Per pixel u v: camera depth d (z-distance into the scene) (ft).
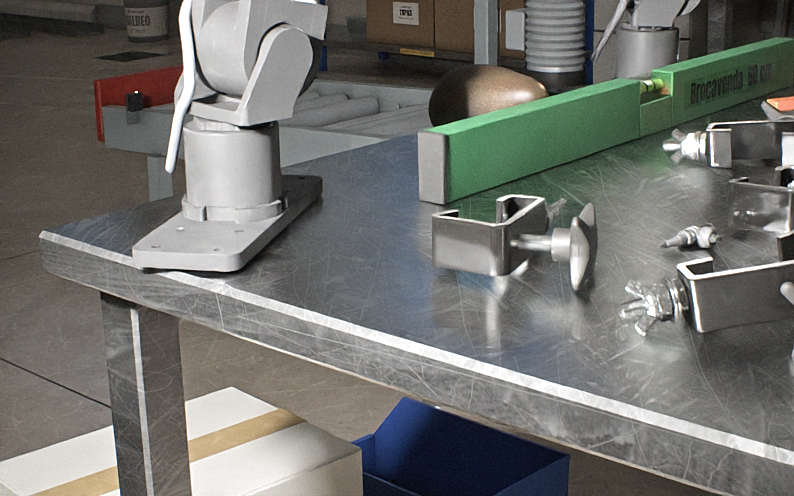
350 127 9.372
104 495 4.333
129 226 2.941
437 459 6.088
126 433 3.044
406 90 10.346
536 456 5.651
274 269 2.619
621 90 3.577
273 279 2.559
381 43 20.445
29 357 9.373
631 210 2.978
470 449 5.923
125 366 2.981
